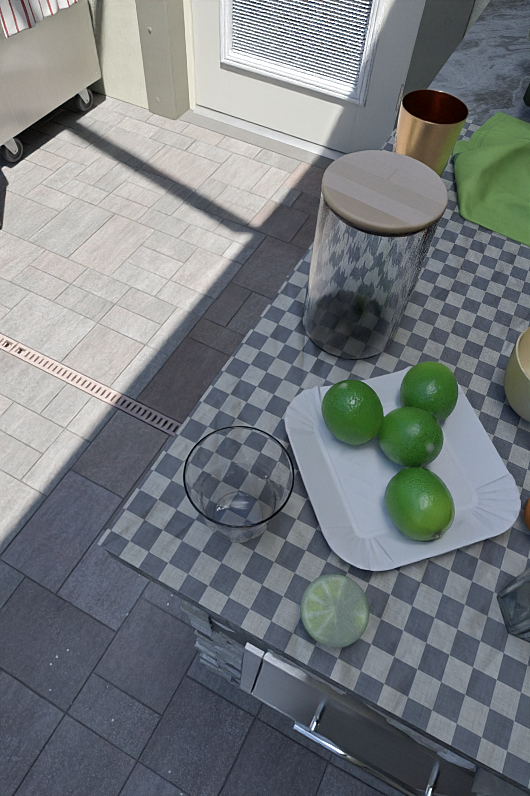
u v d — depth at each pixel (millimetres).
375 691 381
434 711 375
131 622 1267
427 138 607
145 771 1106
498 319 587
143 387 1639
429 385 470
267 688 898
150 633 1256
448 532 439
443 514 408
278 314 576
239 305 1843
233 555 431
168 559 427
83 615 1271
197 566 425
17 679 1192
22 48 1972
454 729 370
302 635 400
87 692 1182
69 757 1112
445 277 620
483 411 519
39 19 1890
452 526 445
